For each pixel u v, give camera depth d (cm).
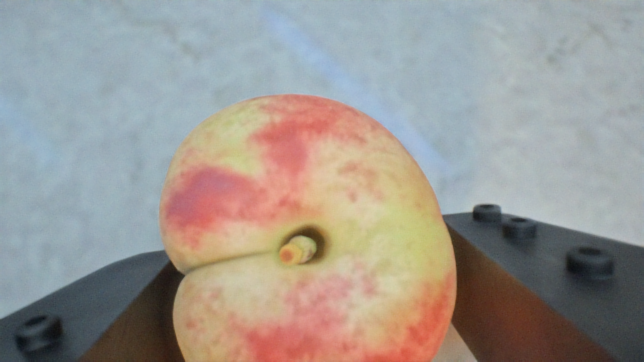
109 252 10.7
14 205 11.0
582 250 5.9
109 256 10.7
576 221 11.3
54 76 12.1
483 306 7.3
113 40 12.5
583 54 12.8
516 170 11.7
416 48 12.7
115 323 6.2
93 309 6.7
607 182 11.7
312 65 12.4
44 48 12.4
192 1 13.0
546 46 12.9
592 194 11.5
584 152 11.9
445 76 12.5
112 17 12.7
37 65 12.2
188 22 12.7
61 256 10.7
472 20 13.1
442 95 12.3
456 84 12.4
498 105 12.2
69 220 10.9
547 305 5.1
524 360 5.9
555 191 11.5
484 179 11.6
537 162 11.8
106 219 11.0
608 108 12.3
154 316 7.6
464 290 8.2
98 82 12.1
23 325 5.8
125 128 11.7
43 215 10.9
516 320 6.1
